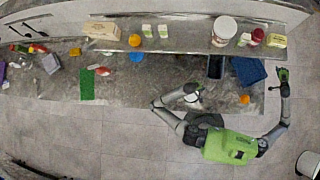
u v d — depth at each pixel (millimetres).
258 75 1475
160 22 1137
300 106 2198
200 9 1039
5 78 1784
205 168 2285
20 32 1463
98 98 1619
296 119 2191
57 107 2592
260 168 2195
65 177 2462
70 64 1682
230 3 930
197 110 1515
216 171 2264
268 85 2285
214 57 1472
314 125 2135
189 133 1086
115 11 1130
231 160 1015
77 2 1007
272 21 1019
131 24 1158
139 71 1598
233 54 1069
